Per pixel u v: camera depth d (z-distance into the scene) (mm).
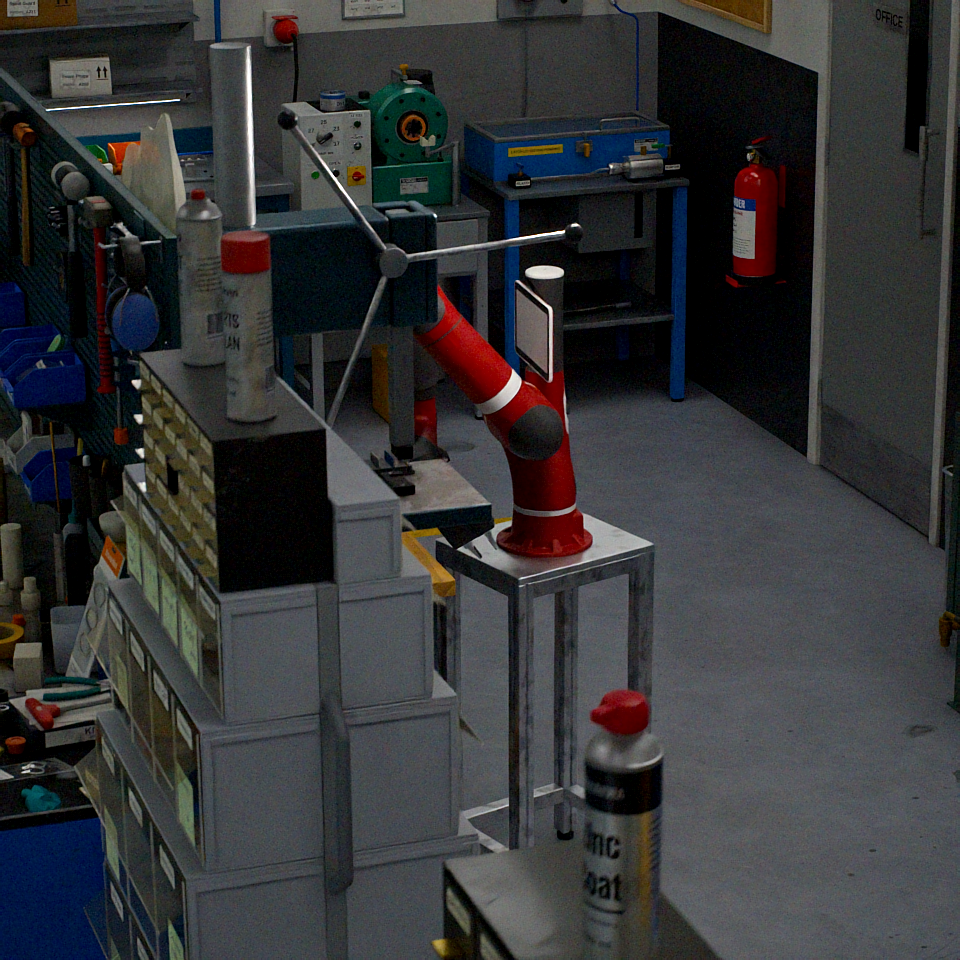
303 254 4794
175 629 3891
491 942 2404
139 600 4110
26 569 5633
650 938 2295
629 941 2285
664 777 6804
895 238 8401
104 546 4994
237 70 4684
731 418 9605
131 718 3903
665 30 9915
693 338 9994
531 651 5894
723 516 8634
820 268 8900
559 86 9923
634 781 2239
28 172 5814
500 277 10072
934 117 8075
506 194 9351
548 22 9835
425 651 3722
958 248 8024
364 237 4821
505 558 5941
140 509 4038
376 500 3637
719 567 8203
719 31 9465
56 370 5501
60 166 5330
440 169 9432
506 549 5980
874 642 7629
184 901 3730
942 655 7534
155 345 4880
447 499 4991
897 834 6485
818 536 8452
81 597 5289
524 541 5971
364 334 4822
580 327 9588
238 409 3626
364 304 4859
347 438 9424
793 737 7024
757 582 8081
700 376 9972
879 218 8488
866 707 7201
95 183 5248
